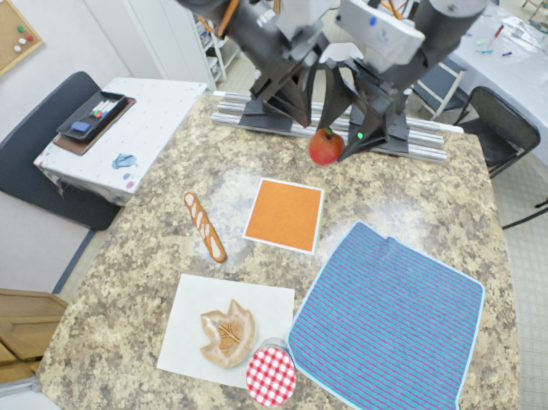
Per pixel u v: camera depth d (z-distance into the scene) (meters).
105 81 1.298
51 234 1.177
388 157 0.614
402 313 0.413
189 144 0.697
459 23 0.145
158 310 0.451
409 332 0.395
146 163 0.821
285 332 0.415
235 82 2.294
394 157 0.612
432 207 0.525
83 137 0.868
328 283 0.455
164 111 0.979
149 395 0.371
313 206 0.549
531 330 0.970
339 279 0.457
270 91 0.248
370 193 0.559
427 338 0.386
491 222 0.491
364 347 0.390
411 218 0.515
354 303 0.431
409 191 0.553
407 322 0.404
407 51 0.151
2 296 0.836
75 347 0.416
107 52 1.250
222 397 0.366
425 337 0.387
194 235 0.535
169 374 0.389
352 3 0.166
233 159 0.650
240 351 0.394
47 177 1.039
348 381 0.364
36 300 0.990
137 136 0.906
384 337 0.395
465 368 0.351
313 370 0.378
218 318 0.429
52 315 0.911
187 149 0.687
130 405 0.362
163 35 1.309
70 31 1.001
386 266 0.462
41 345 0.664
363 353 0.385
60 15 0.922
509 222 1.298
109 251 0.528
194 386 0.377
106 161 0.846
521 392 0.832
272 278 0.470
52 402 0.357
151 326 0.435
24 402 0.316
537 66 1.038
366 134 0.240
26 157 0.921
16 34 0.759
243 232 0.527
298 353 0.394
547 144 0.813
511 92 0.908
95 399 0.366
